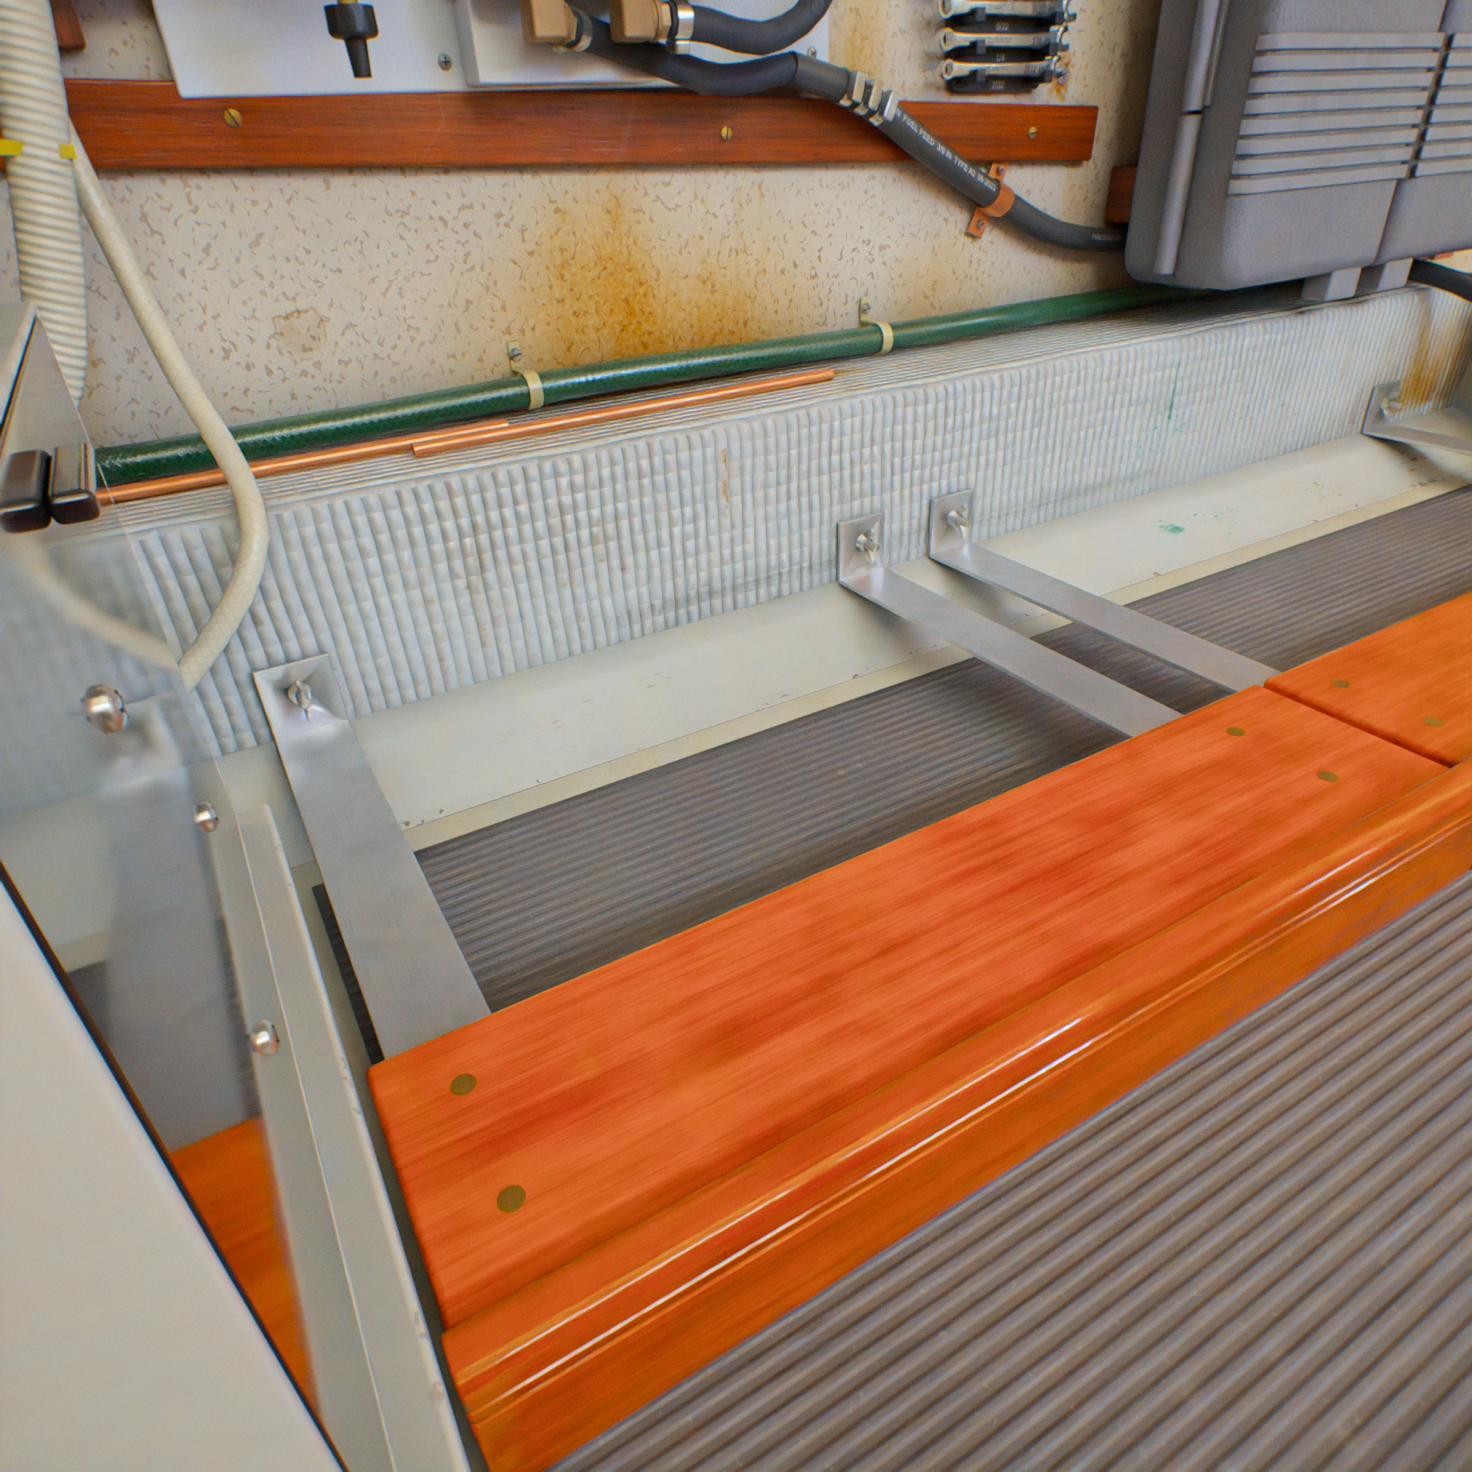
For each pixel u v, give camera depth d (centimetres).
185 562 46.3
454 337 58.1
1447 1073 34.4
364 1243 23.8
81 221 47.2
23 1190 9.1
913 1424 25.8
